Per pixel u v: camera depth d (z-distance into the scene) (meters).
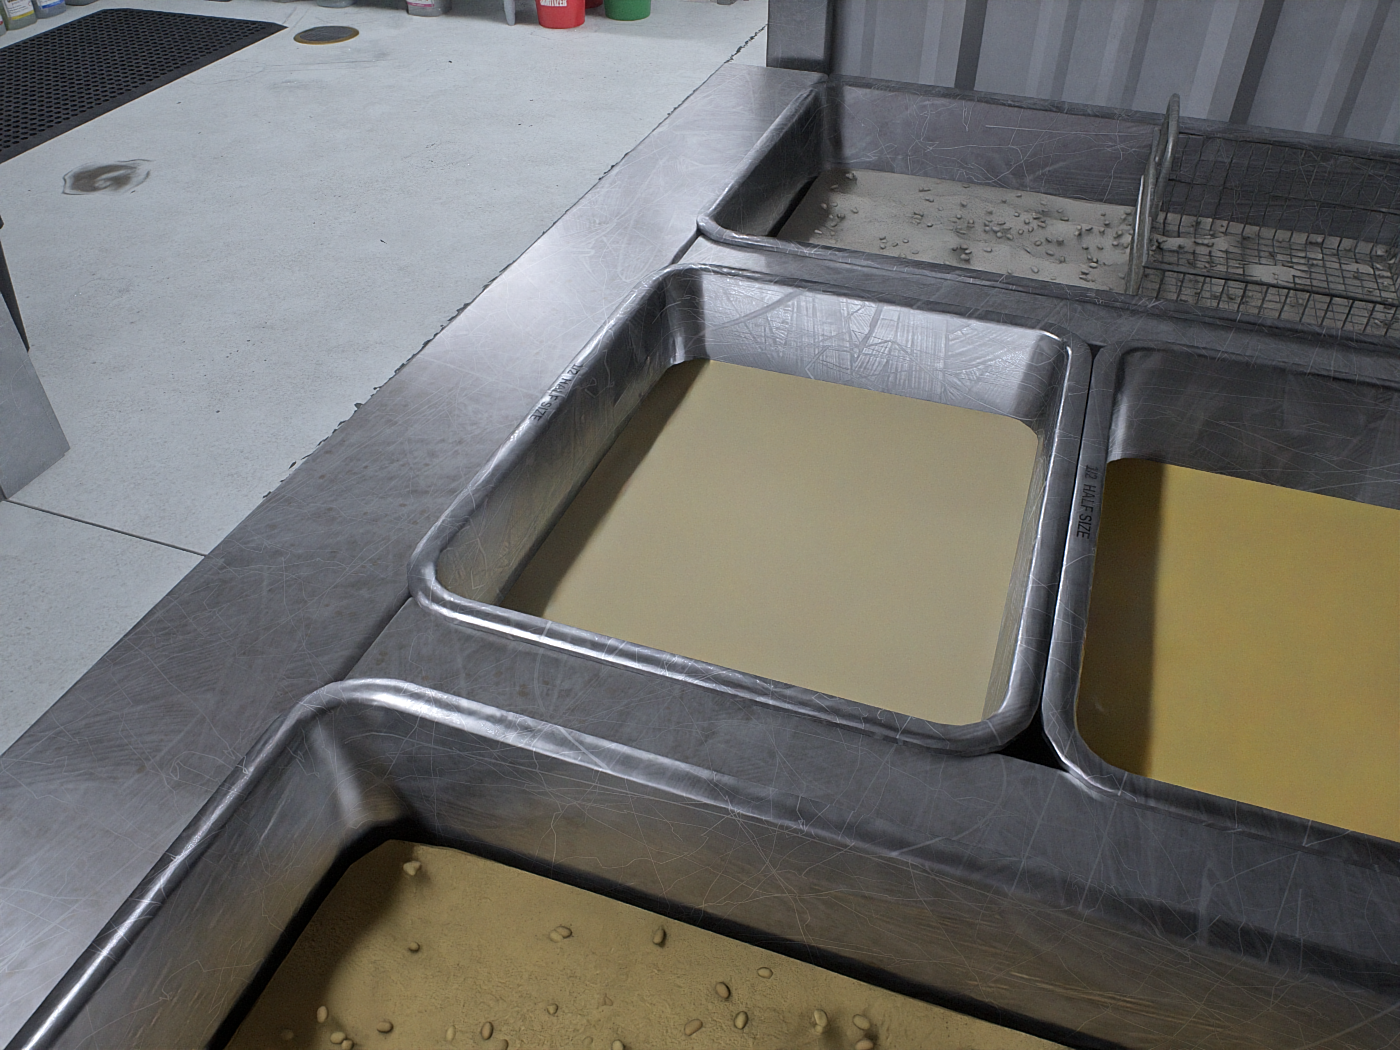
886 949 0.385
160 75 3.703
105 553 1.841
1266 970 0.327
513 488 0.520
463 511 0.489
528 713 0.406
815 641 0.509
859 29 0.961
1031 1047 0.372
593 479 0.601
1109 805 0.374
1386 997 0.318
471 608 0.442
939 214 0.876
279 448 2.069
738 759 0.390
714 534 0.567
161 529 1.889
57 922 0.340
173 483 1.988
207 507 1.935
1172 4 0.869
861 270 0.672
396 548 0.476
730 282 0.660
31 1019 0.312
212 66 3.801
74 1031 0.314
